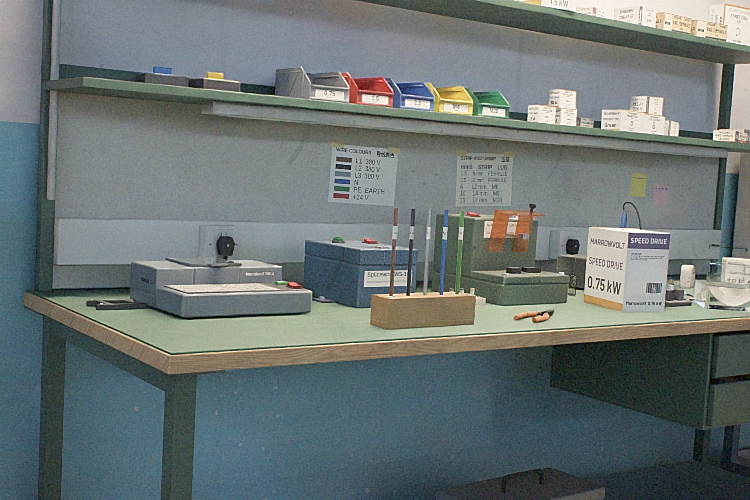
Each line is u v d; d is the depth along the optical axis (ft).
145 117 7.561
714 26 10.291
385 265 7.398
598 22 9.099
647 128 9.863
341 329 6.329
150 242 7.563
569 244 9.845
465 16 9.118
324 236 8.447
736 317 8.074
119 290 7.515
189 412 5.500
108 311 6.503
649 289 8.034
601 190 10.491
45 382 7.186
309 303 6.849
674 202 11.187
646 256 7.993
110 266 7.522
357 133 8.671
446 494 8.367
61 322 6.611
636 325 7.365
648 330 7.445
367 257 7.289
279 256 8.217
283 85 7.842
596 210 10.478
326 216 8.575
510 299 7.919
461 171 9.377
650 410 8.583
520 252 8.471
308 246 7.809
